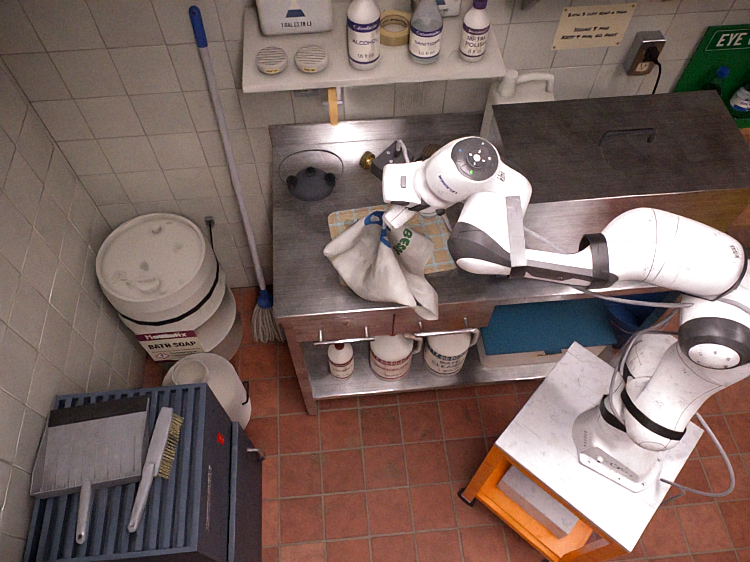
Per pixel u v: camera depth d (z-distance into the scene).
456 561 1.992
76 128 1.721
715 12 1.582
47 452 1.385
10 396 1.422
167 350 2.086
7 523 1.369
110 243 1.948
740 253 0.826
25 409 1.483
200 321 2.008
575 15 1.549
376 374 2.104
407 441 2.206
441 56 1.339
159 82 1.610
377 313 1.538
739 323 0.848
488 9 1.512
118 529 1.311
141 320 1.899
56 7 1.401
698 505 2.083
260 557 1.927
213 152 1.854
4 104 1.499
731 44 1.656
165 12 1.437
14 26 1.432
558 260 0.866
